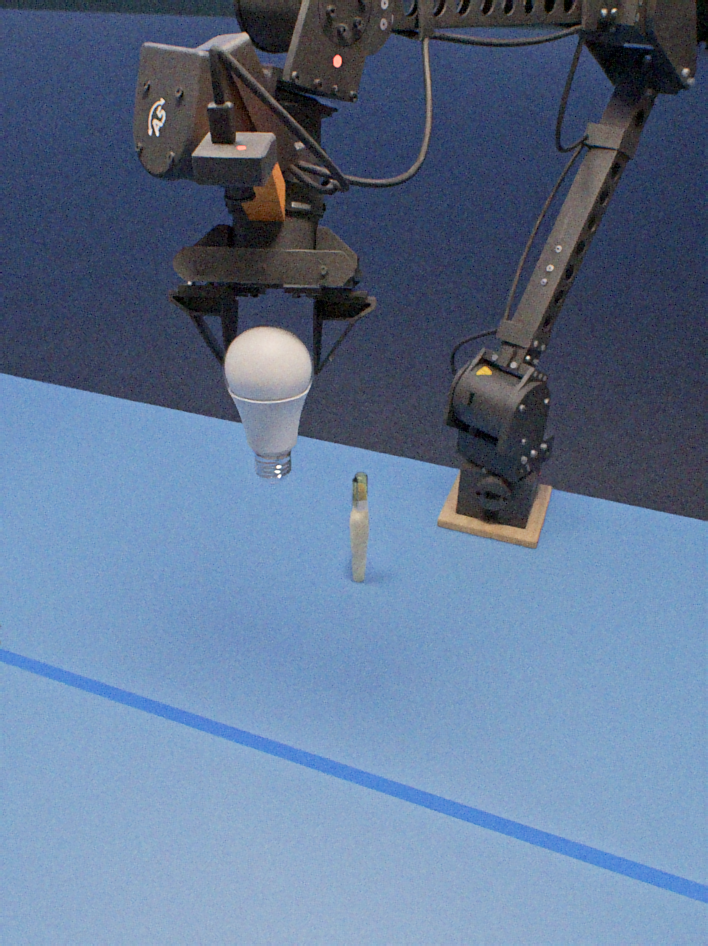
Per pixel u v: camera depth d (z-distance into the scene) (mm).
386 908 548
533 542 872
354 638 762
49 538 887
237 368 485
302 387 499
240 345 486
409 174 504
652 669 732
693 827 600
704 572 847
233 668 729
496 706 695
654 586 828
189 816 604
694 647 756
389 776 635
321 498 956
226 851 581
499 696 704
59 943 526
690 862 577
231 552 869
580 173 779
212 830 595
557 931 535
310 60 440
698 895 556
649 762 648
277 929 535
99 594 811
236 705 694
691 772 640
